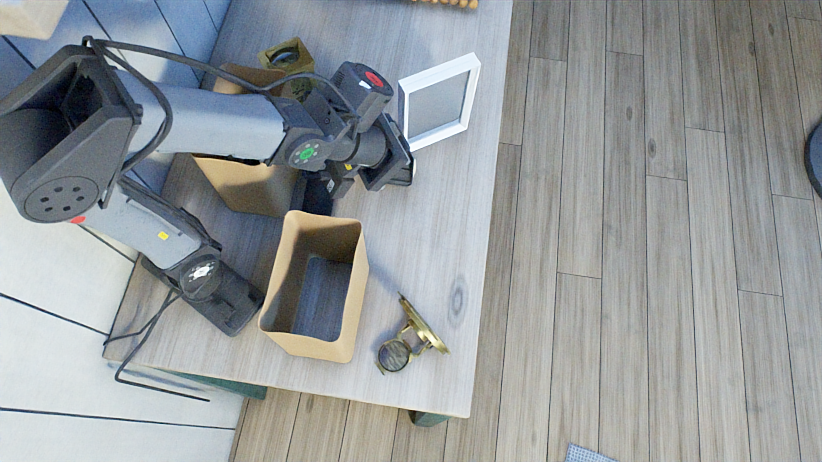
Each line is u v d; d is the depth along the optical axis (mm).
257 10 987
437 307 786
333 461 1400
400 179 819
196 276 683
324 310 781
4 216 544
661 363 1512
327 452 1408
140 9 723
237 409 1414
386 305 785
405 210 843
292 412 1443
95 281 714
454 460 1407
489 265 1610
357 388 741
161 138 457
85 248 683
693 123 1814
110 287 751
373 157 729
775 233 1669
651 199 1704
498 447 1421
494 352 1514
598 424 1451
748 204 1705
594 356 1516
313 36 967
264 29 970
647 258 1629
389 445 1418
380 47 961
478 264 812
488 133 898
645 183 1728
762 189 1726
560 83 1864
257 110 554
